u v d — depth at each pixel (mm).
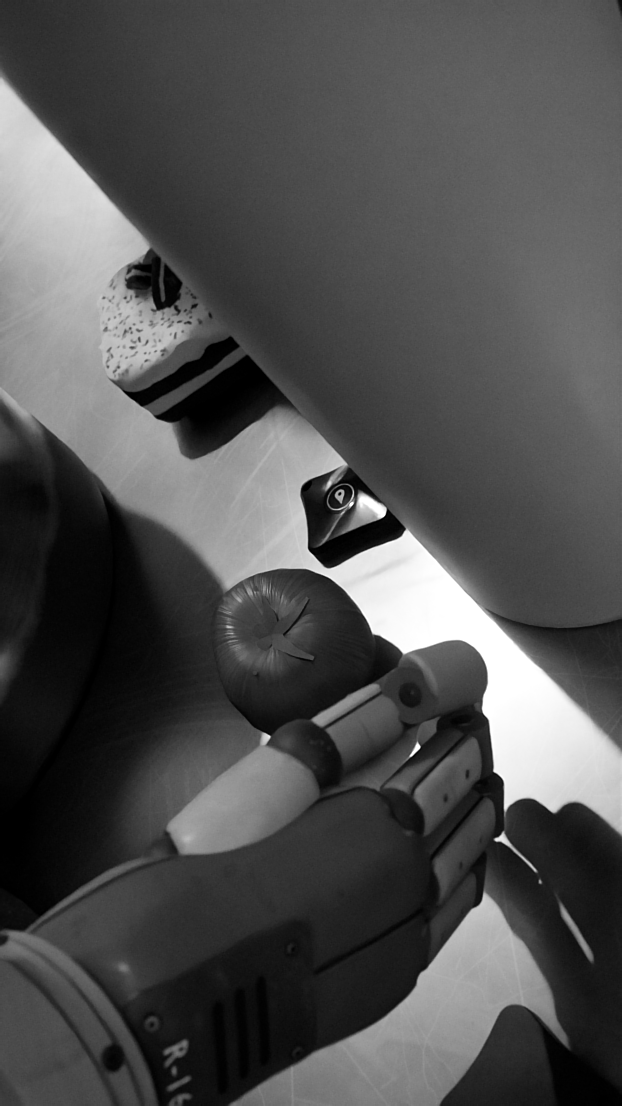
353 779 359
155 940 199
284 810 224
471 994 307
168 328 463
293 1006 215
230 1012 204
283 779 228
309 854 218
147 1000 195
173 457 489
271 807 223
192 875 210
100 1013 187
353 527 400
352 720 243
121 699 435
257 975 207
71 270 614
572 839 312
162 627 442
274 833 221
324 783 236
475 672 256
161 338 464
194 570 447
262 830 220
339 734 240
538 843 316
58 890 405
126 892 207
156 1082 198
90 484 479
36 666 412
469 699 258
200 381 477
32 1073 170
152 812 398
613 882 301
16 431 437
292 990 213
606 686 327
